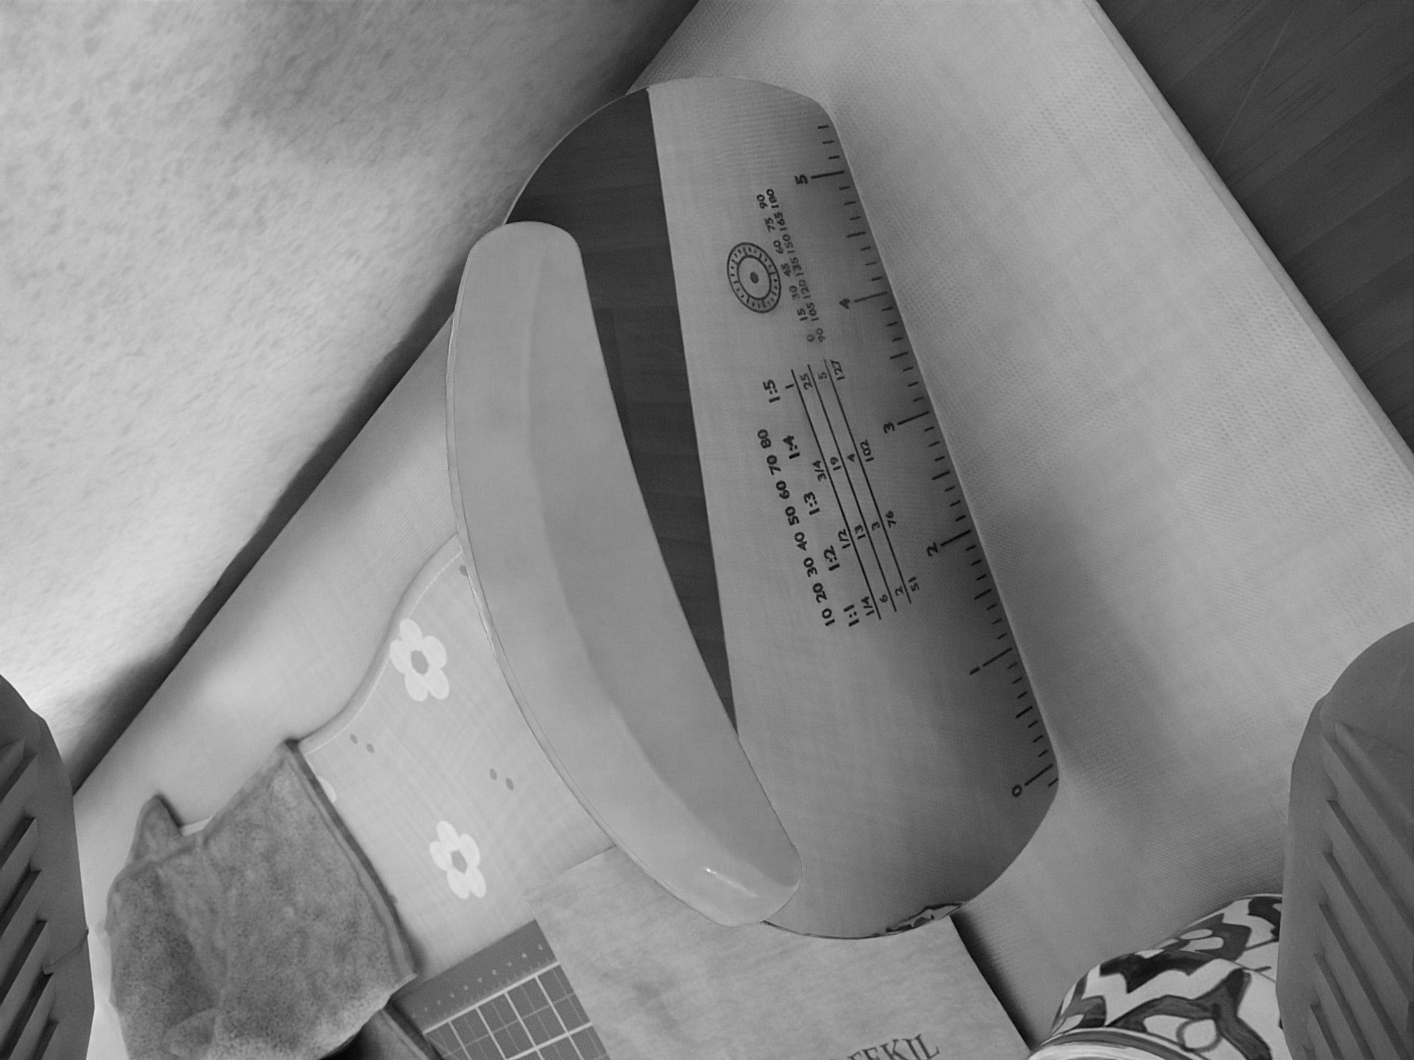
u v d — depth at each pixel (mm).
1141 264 342
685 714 297
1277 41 318
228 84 349
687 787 294
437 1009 638
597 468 294
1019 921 419
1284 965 148
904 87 368
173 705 741
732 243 349
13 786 132
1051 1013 421
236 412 523
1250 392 334
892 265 385
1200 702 362
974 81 355
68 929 144
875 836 342
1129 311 346
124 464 512
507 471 283
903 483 374
